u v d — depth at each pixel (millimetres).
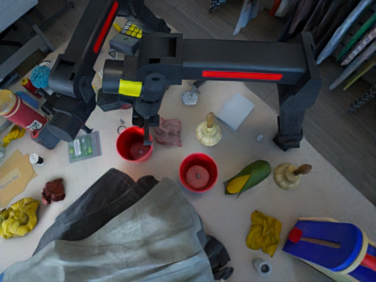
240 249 664
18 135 864
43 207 798
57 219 711
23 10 1253
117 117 850
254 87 1673
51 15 2231
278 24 1794
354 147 1437
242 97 772
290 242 618
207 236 661
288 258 634
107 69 415
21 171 849
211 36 1854
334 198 657
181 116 813
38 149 866
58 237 620
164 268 482
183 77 384
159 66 352
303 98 380
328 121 1515
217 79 381
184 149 778
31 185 829
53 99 586
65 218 670
